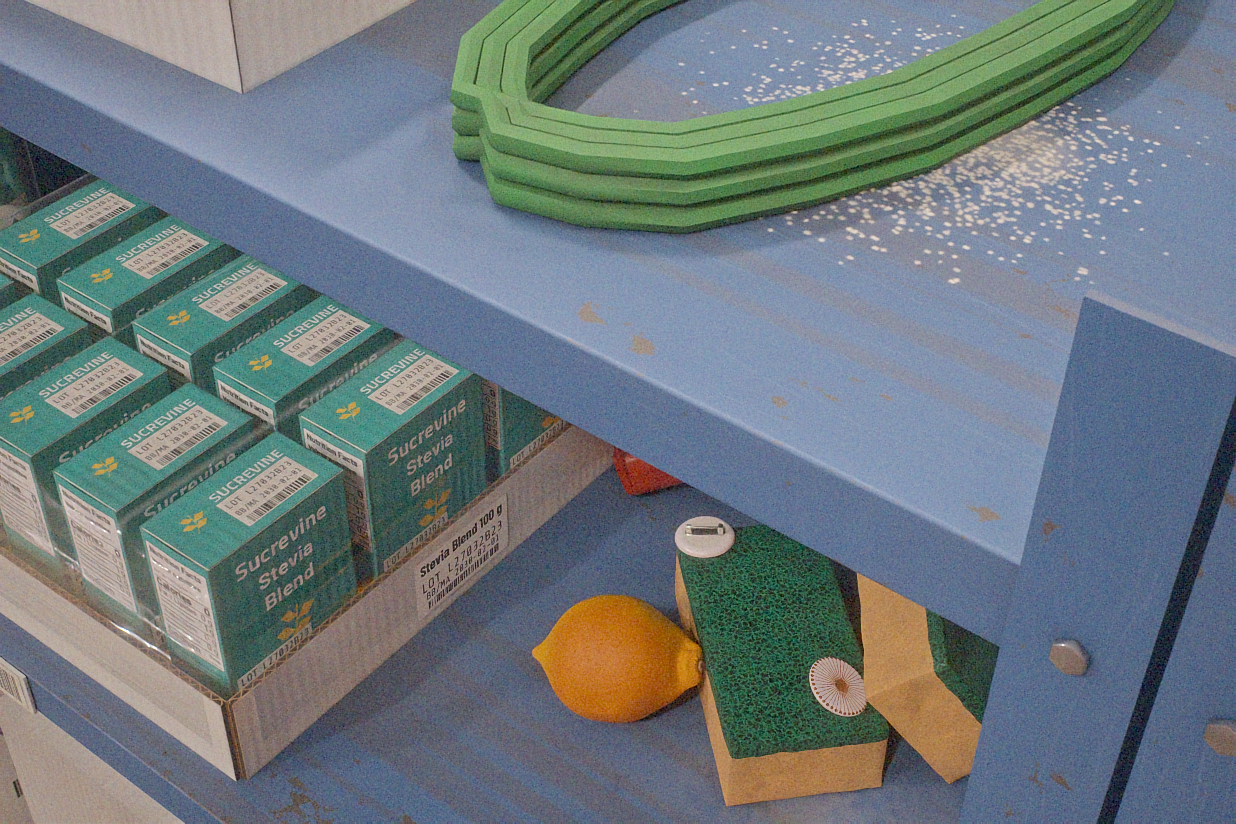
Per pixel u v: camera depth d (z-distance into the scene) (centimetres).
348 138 53.4
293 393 87.3
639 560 95.5
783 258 48.6
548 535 96.9
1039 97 54.4
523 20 54.0
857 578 86.0
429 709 86.9
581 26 56.0
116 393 86.7
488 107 49.8
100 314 93.2
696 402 43.6
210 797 82.5
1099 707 39.5
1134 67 57.7
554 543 96.4
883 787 83.6
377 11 59.3
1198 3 61.5
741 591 87.3
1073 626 38.7
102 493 80.9
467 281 47.5
